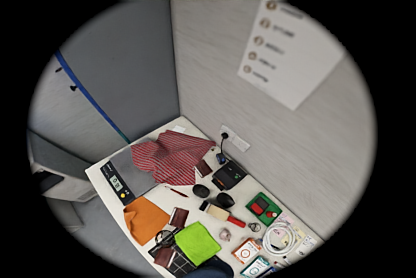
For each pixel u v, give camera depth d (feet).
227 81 1.727
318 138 1.290
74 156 4.042
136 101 2.418
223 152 3.062
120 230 4.205
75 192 3.681
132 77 2.016
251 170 2.725
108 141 4.787
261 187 2.726
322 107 1.094
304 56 0.949
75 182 3.372
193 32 1.586
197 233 2.241
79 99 3.060
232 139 2.465
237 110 1.933
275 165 2.067
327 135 1.201
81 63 1.426
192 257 2.025
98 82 1.737
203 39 1.555
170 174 2.562
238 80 1.592
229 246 2.178
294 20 0.824
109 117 2.295
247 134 2.106
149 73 2.151
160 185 2.638
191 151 2.832
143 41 1.698
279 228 2.346
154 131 3.225
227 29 1.262
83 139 3.992
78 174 3.507
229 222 2.380
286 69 1.115
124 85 2.031
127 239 4.085
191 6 1.340
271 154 1.982
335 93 0.953
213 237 2.243
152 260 1.992
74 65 1.388
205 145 2.980
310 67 0.968
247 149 2.364
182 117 3.473
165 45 1.939
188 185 2.671
